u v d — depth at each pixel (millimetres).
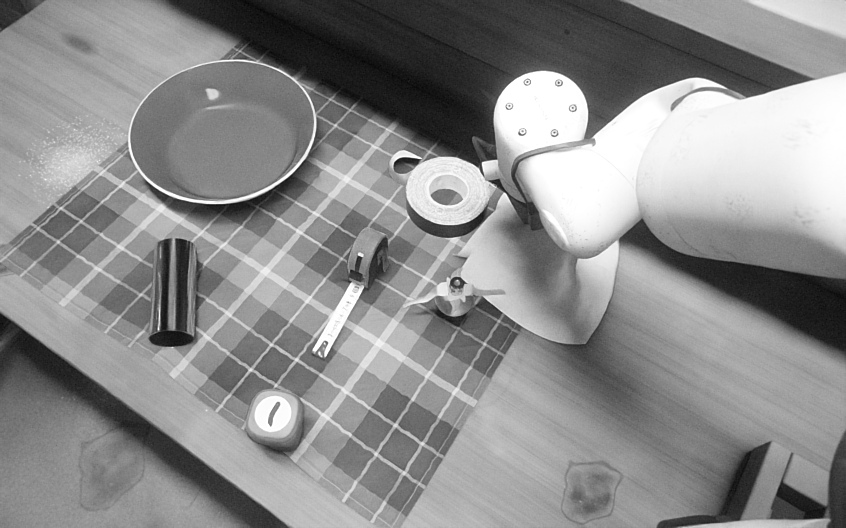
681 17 463
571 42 780
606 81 794
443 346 795
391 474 721
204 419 749
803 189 238
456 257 856
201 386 767
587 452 737
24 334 1620
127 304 818
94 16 1069
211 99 956
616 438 745
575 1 735
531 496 713
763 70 671
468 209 853
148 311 813
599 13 729
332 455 730
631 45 737
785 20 425
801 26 422
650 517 704
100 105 977
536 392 770
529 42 817
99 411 1641
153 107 908
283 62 1024
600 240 487
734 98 399
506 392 769
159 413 752
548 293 806
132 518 1520
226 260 850
